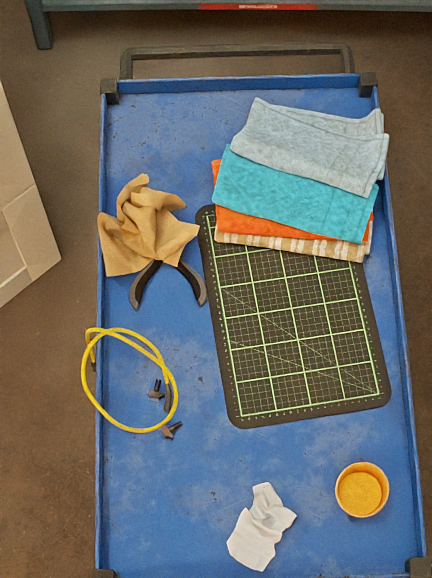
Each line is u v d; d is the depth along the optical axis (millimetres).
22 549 2153
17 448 2241
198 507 1377
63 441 2247
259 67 2632
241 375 1448
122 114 1624
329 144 1566
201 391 1442
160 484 1390
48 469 2222
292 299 1493
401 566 1342
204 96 1636
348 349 1462
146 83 1611
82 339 2341
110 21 2697
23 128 2566
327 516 1370
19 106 2593
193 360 1460
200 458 1404
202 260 1519
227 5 2495
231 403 1432
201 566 1345
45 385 2298
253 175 1526
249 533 1360
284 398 1434
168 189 1569
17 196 2061
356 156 1543
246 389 1440
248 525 1365
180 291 1502
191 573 1342
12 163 1948
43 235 2260
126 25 2691
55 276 2404
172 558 1350
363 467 1374
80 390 2293
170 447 1410
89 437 2250
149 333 1477
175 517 1372
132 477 1394
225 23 2690
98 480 1357
